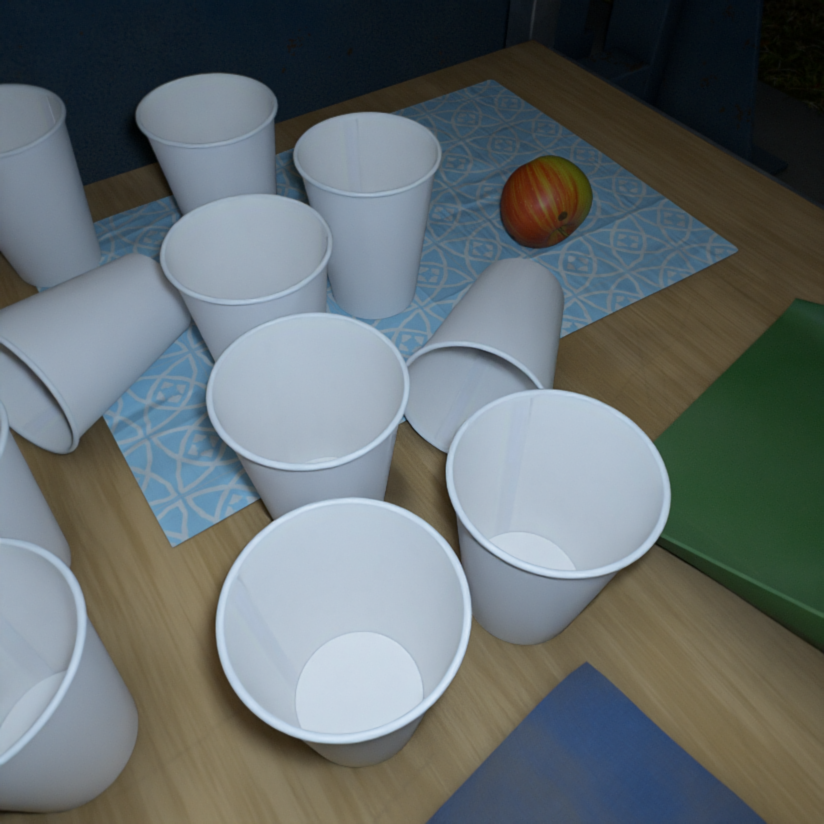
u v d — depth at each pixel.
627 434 0.300
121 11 0.690
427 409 0.424
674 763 0.312
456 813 0.300
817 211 0.576
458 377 0.448
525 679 0.341
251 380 0.341
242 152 0.440
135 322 0.412
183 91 0.477
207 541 0.385
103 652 0.277
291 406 0.373
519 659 0.347
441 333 0.384
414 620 0.316
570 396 0.306
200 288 0.405
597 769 0.311
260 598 0.277
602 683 0.333
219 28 0.754
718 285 0.519
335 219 0.419
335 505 0.272
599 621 0.359
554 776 0.309
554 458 0.336
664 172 0.609
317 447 0.403
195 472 0.412
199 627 0.356
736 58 0.958
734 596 0.369
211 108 0.491
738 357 0.474
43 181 0.445
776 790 0.312
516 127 0.650
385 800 0.308
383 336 0.326
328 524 0.280
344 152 0.461
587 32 1.186
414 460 0.420
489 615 0.332
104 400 0.402
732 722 0.330
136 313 0.414
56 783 0.264
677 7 0.983
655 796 0.304
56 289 0.400
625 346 0.480
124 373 0.410
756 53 0.934
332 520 0.279
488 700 0.335
